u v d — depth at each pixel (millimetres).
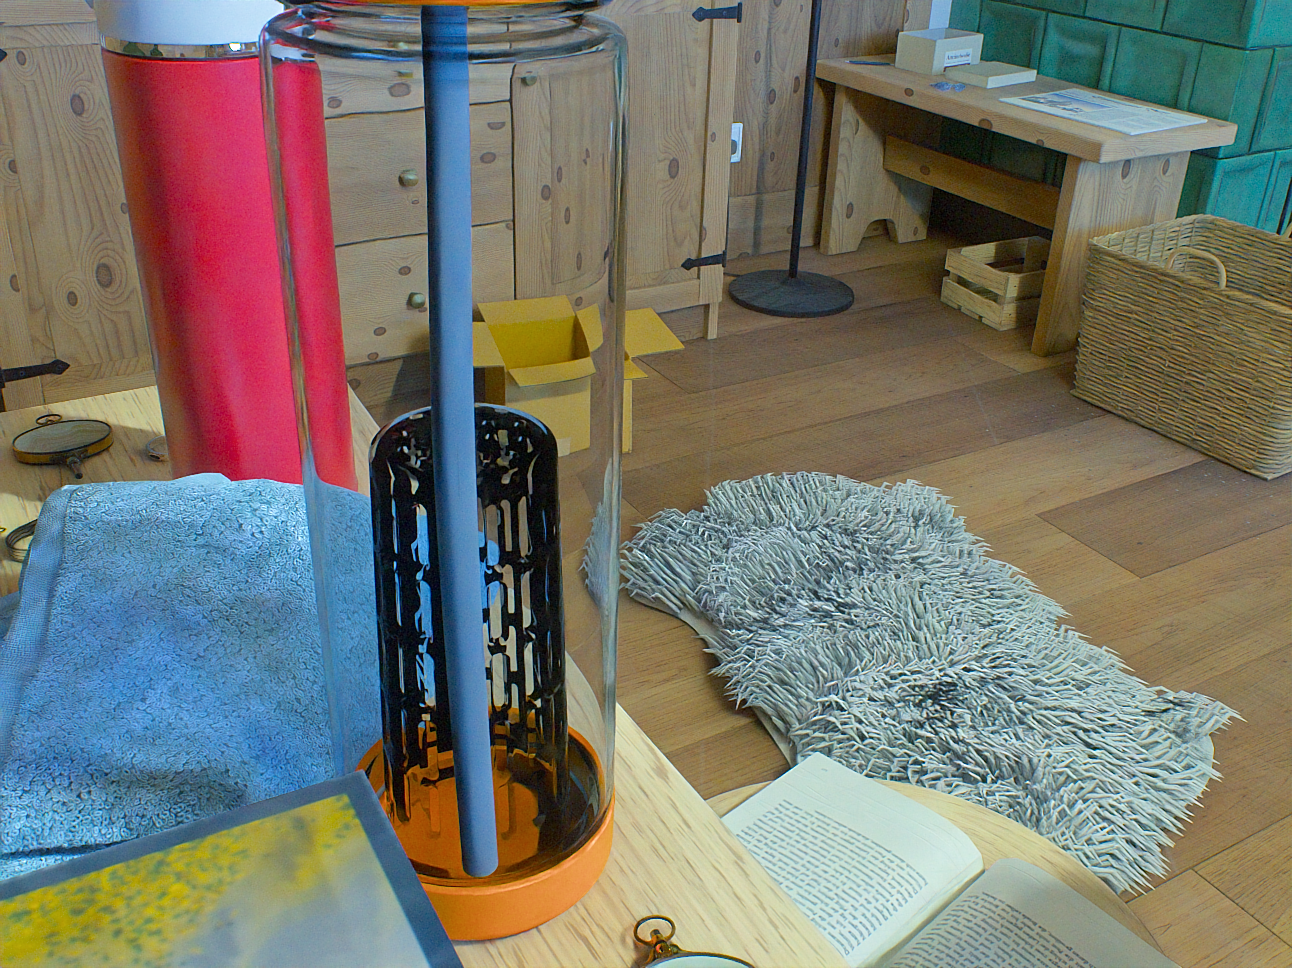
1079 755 1414
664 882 343
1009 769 1390
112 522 370
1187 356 2182
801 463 2139
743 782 1442
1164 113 2523
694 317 2590
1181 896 1313
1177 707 1492
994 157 3073
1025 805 1341
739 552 1766
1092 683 1531
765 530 1824
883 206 3140
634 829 360
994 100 2601
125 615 351
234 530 362
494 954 320
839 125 2970
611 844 347
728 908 336
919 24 3060
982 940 637
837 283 2888
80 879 266
